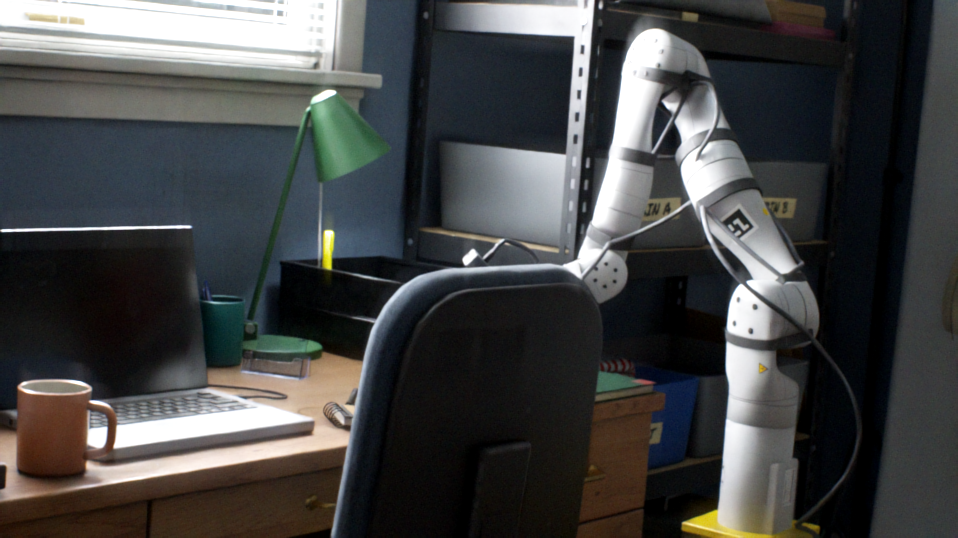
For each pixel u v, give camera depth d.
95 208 2.522
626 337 3.630
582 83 2.735
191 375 2.234
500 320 1.838
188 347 2.237
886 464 3.960
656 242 2.963
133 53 2.591
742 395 2.122
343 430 2.134
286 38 2.835
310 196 2.860
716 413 3.180
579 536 2.472
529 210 2.887
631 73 2.313
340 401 2.321
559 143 3.369
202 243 2.690
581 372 1.978
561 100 3.357
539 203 2.869
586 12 2.726
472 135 3.163
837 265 4.318
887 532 3.947
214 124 2.679
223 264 2.729
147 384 2.178
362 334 2.656
